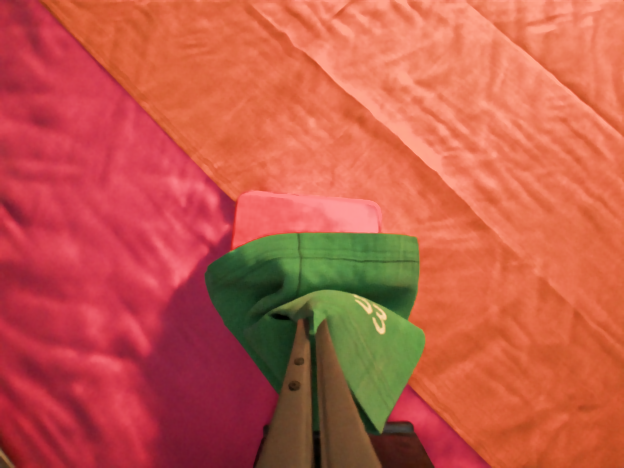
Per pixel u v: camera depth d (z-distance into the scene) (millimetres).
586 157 251
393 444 209
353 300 153
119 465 240
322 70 262
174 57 270
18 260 258
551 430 232
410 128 258
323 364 88
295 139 258
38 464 241
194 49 271
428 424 236
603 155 251
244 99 265
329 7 269
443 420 236
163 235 256
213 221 256
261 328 193
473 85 260
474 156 254
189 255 254
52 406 245
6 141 268
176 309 250
